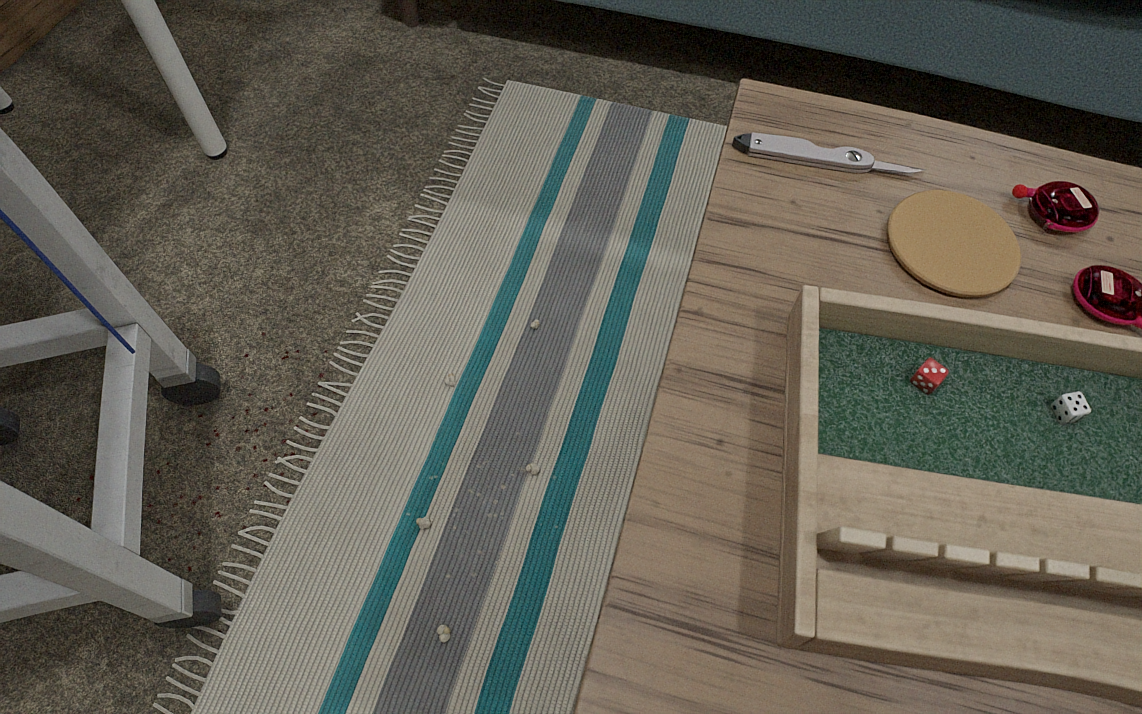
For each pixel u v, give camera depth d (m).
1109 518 0.422
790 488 0.417
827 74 1.296
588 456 0.908
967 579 0.405
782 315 0.506
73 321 0.767
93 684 0.768
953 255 0.524
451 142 1.197
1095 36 0.959
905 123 0.607
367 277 1.056
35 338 0.756
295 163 1.174
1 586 0.621
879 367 0.475
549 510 0.872
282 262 1.070
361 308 1.028
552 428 0.927
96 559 0.591
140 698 0.762
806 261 0.530
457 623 0.805
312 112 1.237
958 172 0.579
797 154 0.573
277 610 0.810
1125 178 0.580
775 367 0.484
